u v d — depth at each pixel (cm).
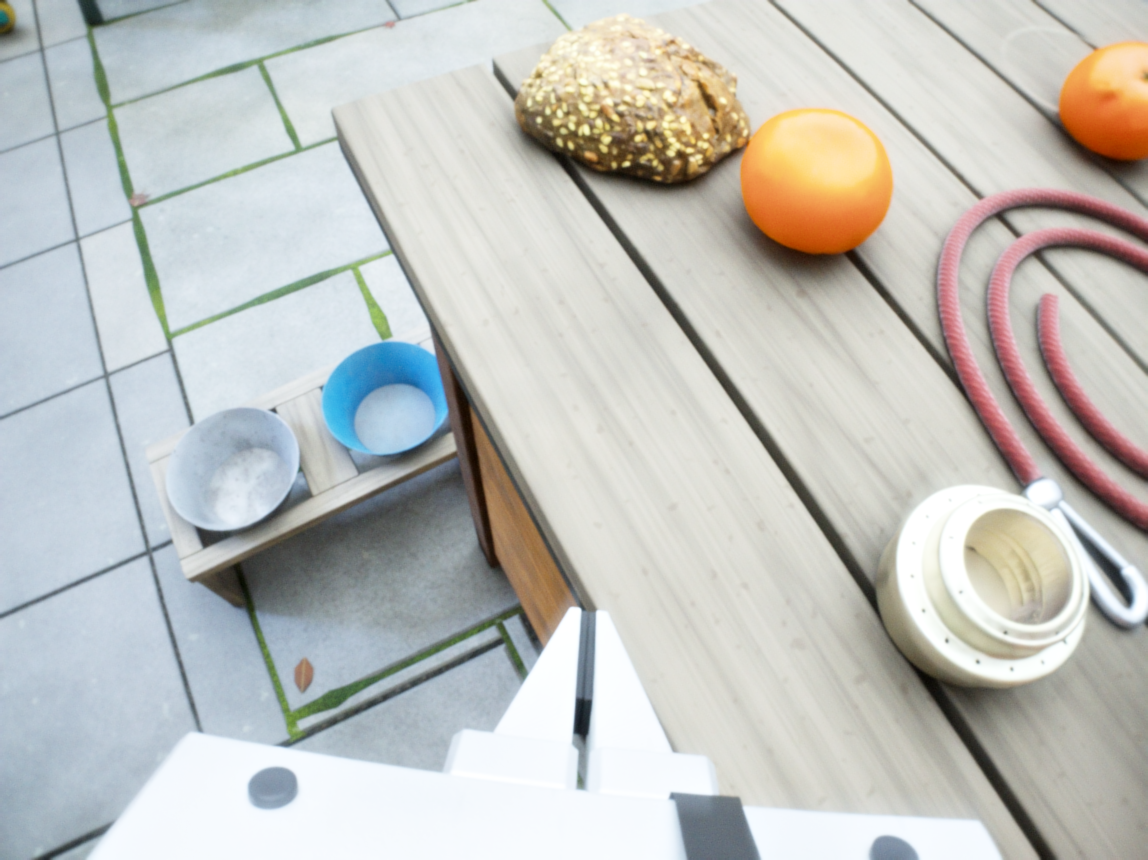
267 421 80.7
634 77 33.1
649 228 33.8
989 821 22.4
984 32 43.7
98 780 76.1
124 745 78.1
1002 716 24.0
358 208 117.9
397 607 87.6
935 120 39.0
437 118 36.8
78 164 121.0
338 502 77.8
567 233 33.4
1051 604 23.3
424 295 32.0
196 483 79.3
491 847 8.0
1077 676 24.7
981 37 43.4
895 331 31.7
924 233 34.7
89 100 129.2
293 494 93.9
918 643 23.1
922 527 24.3
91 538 89.4
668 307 32.7
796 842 8.4
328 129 126.7
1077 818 22.4
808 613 25.6
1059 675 24.7
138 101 129.4
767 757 23.2
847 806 22.5
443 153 35.6
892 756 23.3
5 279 108.4
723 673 24.5
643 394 29.5
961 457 28.8
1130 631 25.6
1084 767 23.2
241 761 8.7
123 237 113.3
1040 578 24.2
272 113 128.6
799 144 30.0
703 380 30.0
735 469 28.1
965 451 29.0
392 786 8.7
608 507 27.2
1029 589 24.8
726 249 33.4
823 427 29.2
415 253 32.5
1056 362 30.5
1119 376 31.2
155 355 103.3
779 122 30.9
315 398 83.6
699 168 34.3
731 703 24.0
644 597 25.6
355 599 87.8
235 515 79.7
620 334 30.9
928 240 34.5
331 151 124.2
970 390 29.8
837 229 30.3
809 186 29.7
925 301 32.6
